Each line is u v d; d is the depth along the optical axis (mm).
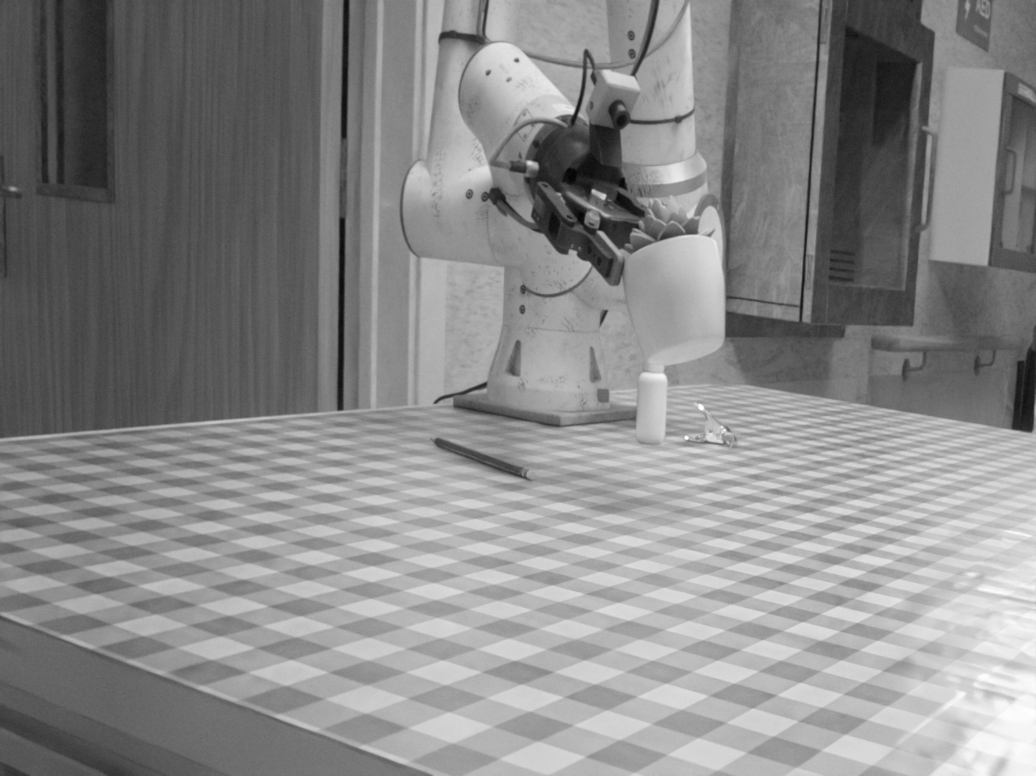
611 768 533
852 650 739
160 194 2144
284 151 2026
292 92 2005
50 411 2323
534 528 940
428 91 1978
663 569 868
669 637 720
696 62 2665
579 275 1285
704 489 1172
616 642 700
